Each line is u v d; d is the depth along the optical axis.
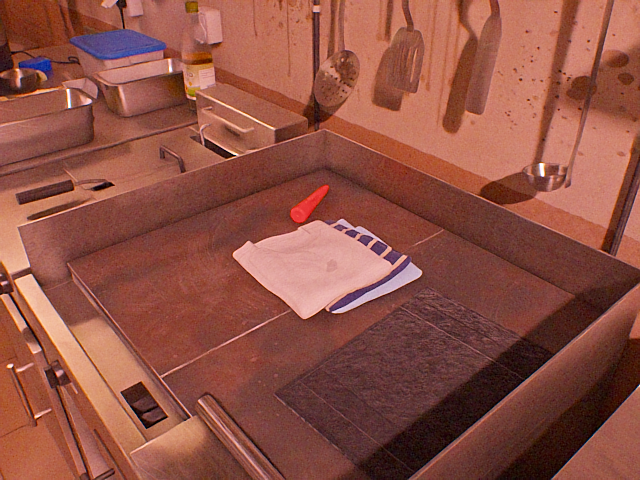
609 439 0.650
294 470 0.618
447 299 0.863
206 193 1.087
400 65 1.002
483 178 1.031
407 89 1.001
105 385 0.721
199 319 0.830
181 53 1.760
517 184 0.978
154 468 0.618
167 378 0.732
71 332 0.806
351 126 1.262
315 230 1.014
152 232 1.034
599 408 0.916
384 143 1.199
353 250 0.907
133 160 1.290
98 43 1.688
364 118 1.220
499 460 0.661
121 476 0.775
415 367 0.743
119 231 0.998
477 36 0.936
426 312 0.838
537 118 0.905
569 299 0.870
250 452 0.609
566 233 0.937
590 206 0.887
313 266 0.887
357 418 0.673
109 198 0.959
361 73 1.178
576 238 0.926
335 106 1.280
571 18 0.807
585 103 0.757
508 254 0.953
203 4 1.560
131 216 1.001
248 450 0.611
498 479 0.694
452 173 1.083
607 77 0.797
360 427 0.661
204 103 1.396
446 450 0.533
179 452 0.635
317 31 1.219
